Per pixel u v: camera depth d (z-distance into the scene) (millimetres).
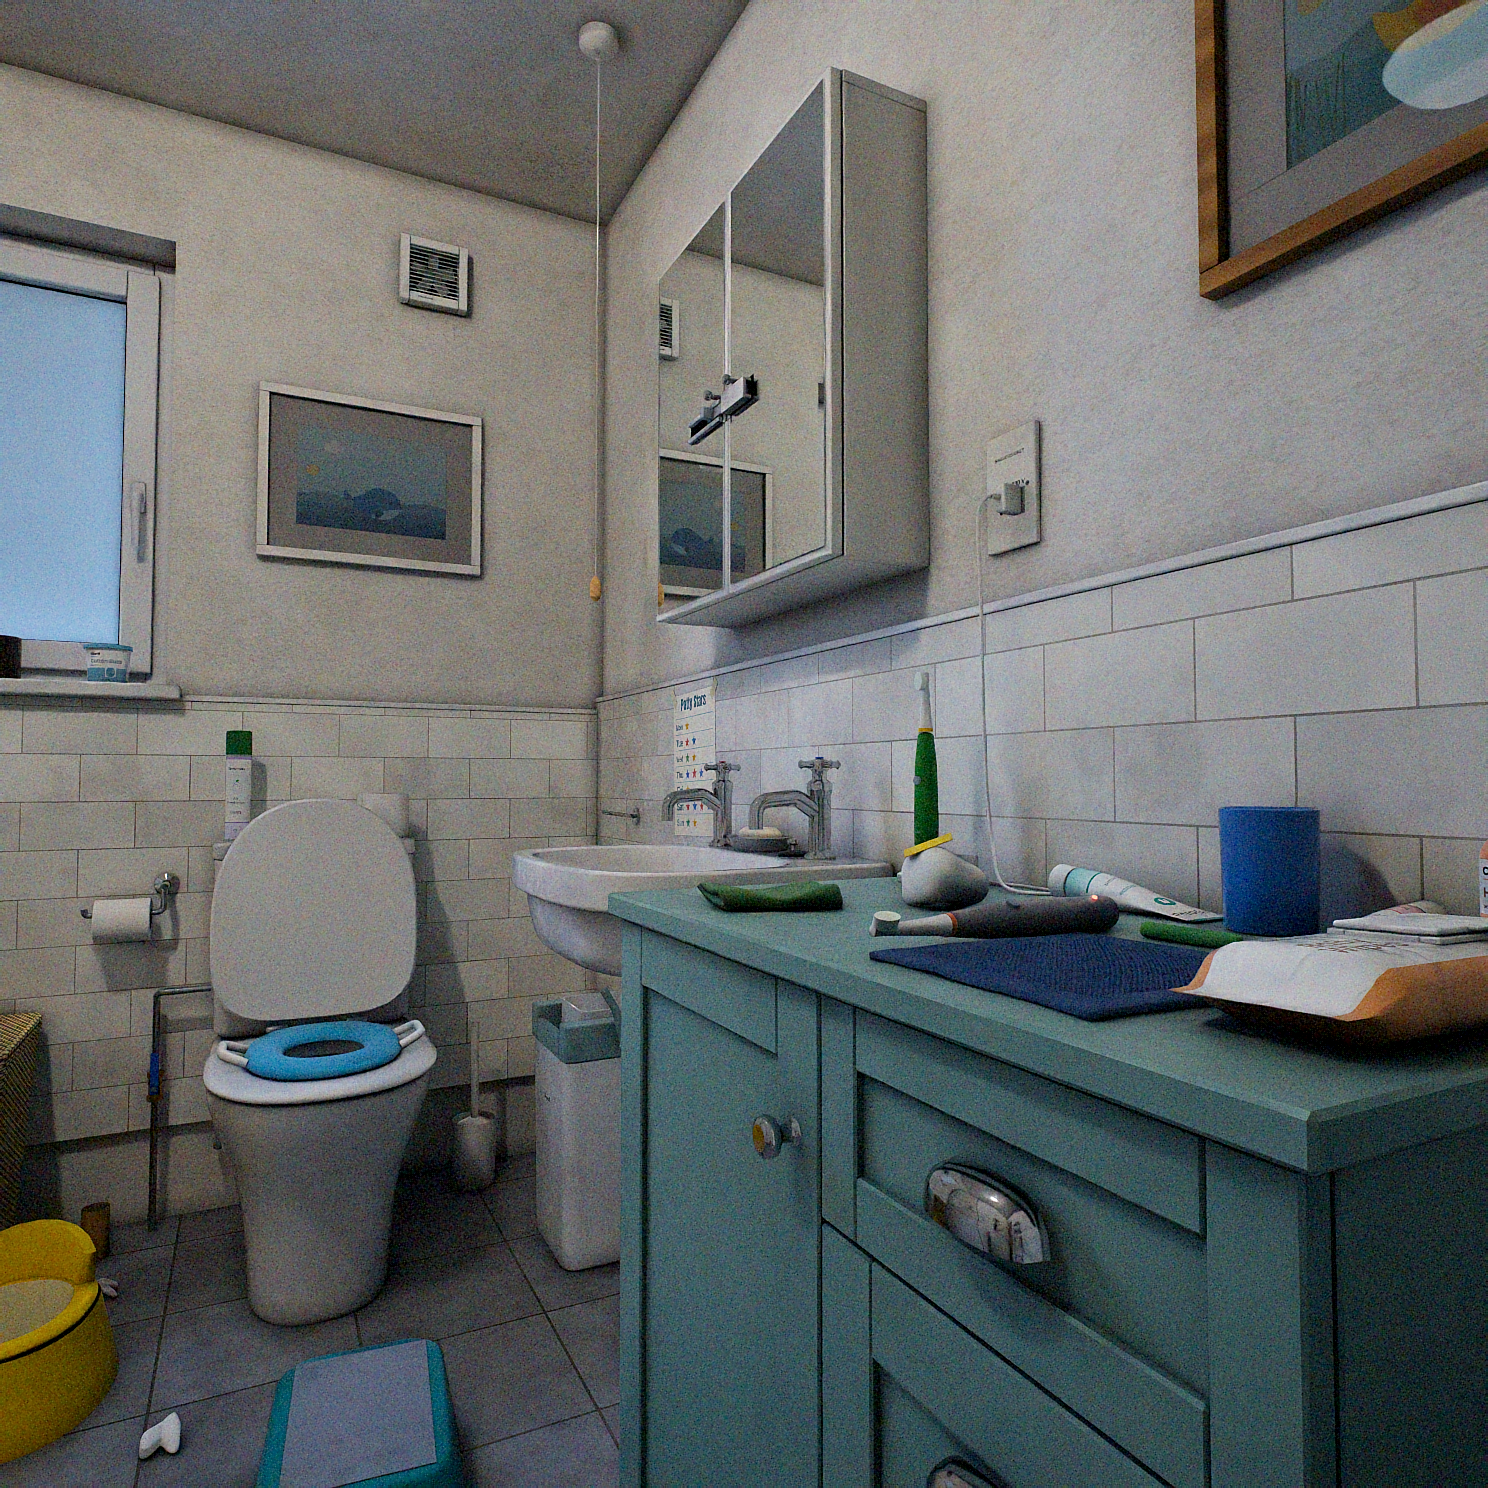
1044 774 1107
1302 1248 373
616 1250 1895
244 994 1944
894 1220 606
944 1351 561
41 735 2005
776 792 1375
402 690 2355
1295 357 870
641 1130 1001
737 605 1637
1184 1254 427
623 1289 1037
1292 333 873
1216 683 911
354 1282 1714
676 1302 927
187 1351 1602
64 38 1965
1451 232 757
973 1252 543
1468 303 746
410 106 2163
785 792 1378
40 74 2060
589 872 1219
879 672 1403
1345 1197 383
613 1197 1894
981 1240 499
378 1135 1669
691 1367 893
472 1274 1852
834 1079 671
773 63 1777
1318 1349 373
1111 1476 451
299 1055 1887
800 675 1607
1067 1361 477
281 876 2006
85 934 2029
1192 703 934
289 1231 1659
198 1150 2128
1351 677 798
